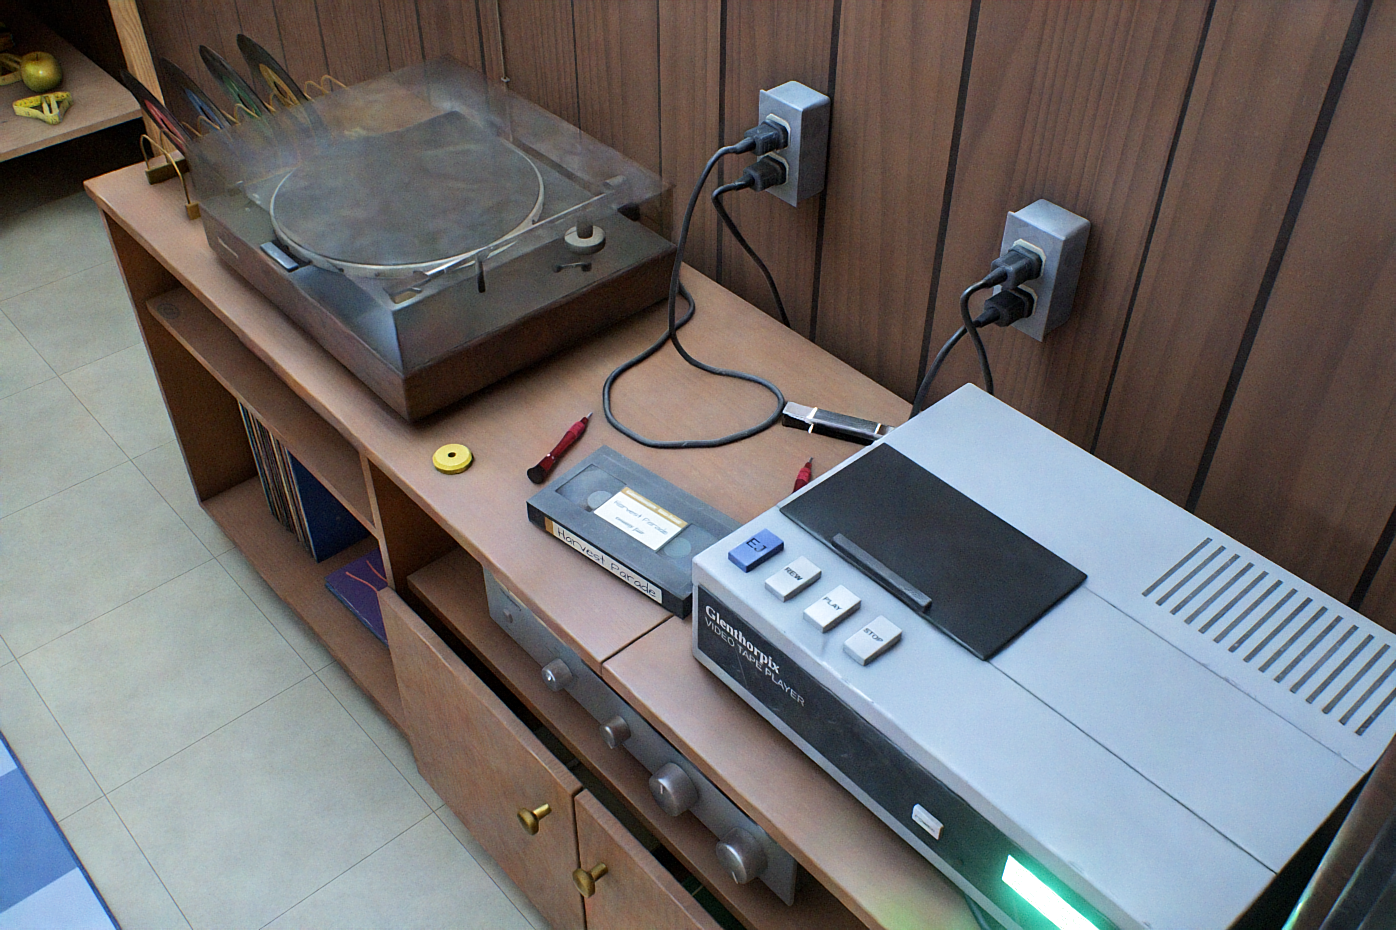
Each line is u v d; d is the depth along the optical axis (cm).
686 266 152.9
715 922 115.0
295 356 139.5
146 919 158.1
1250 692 90.8
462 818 159.4
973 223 119.6
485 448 128.5
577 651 111.1
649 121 150.0
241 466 203.1
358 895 160.7
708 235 151.2
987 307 111.8
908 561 104.0
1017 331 121.5
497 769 139.2
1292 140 93.3
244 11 223.1
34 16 301.5
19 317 250.7
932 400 134.7
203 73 251.0
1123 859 81.0
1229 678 91.7
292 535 196.1
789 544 101.3
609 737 122.8
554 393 135.1
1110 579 98.7
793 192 129.7
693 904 116.3
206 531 207.7
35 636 191.3
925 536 106.1
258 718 180.5
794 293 144.0
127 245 172.2
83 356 241.6
